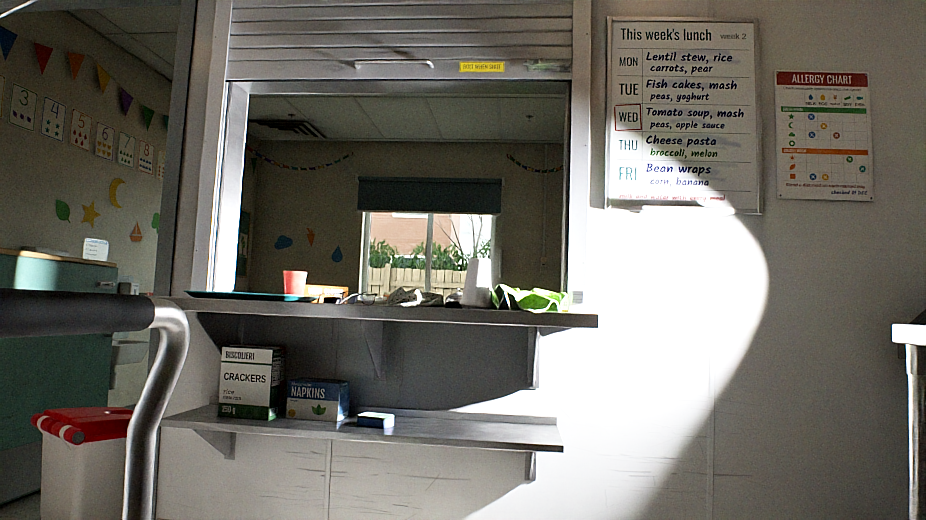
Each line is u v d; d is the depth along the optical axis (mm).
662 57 1952
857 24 1916
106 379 3072
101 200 3982
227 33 2068
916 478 1230
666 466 1842
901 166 1861
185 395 2002
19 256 2464
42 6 2296
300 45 2052
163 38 3949
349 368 1961
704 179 1902
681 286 1890
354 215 6260
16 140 3255
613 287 1909
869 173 1863
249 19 2079
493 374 1917
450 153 6230
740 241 1886
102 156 3970
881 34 1906
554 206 6080
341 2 2052
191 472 1976
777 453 1815
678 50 1949
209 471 1970
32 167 3378
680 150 1918
